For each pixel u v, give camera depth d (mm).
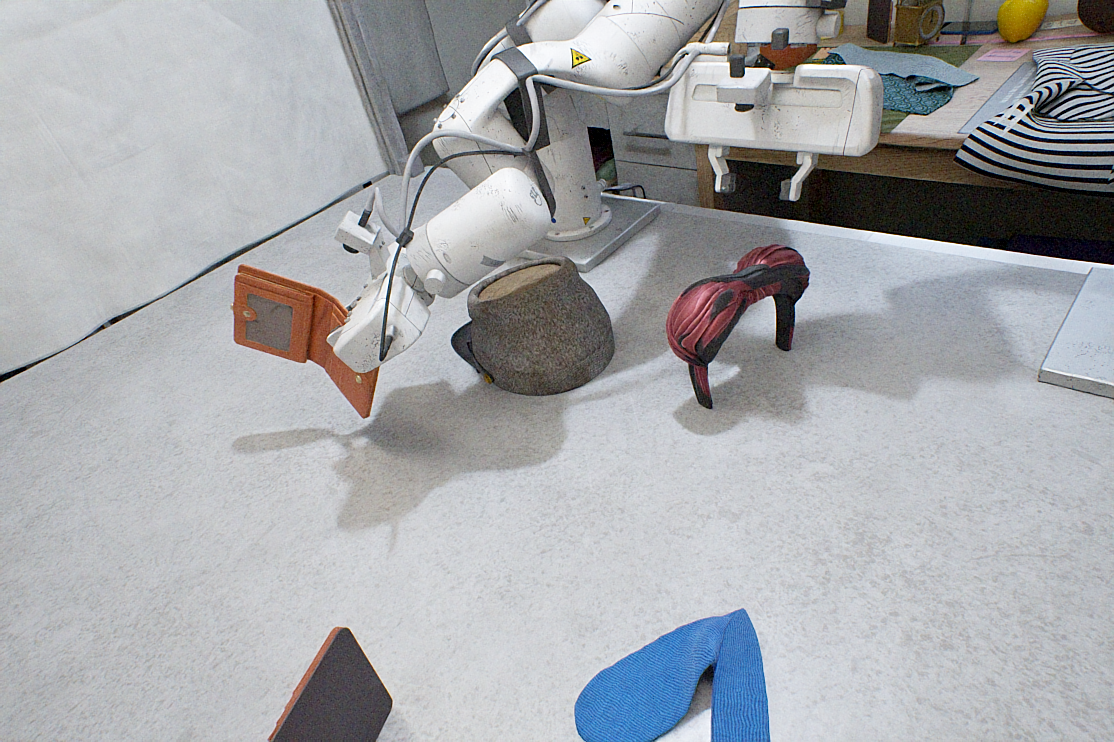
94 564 792
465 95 696
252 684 631
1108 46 1526
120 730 624
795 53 1847
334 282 1232
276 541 763
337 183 1549
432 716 574
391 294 680
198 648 674
